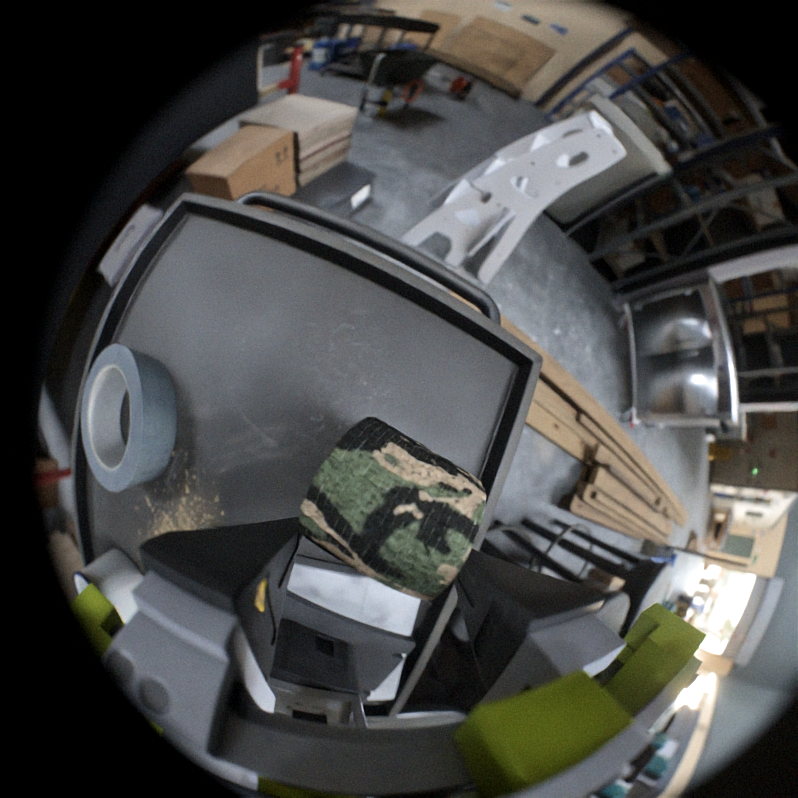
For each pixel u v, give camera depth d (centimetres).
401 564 6.2
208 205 8.6
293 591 13.8
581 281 149.6
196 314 11.6
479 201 65.9
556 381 122.2
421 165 97.4
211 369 12.9
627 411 157.9
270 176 37.5
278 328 15.5
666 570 59.6
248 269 13.7
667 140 106.5
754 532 393.6
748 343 154.3
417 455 7.9
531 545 87.0
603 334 157.3
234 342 13.8
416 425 20.7
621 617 44.6
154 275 8.0
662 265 119.5
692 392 107.8
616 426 148.6
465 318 20.5
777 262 39.3
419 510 6.6
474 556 8.1
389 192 90.6
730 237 71.0
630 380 173.7
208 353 12.6
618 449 150.0
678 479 245.0
